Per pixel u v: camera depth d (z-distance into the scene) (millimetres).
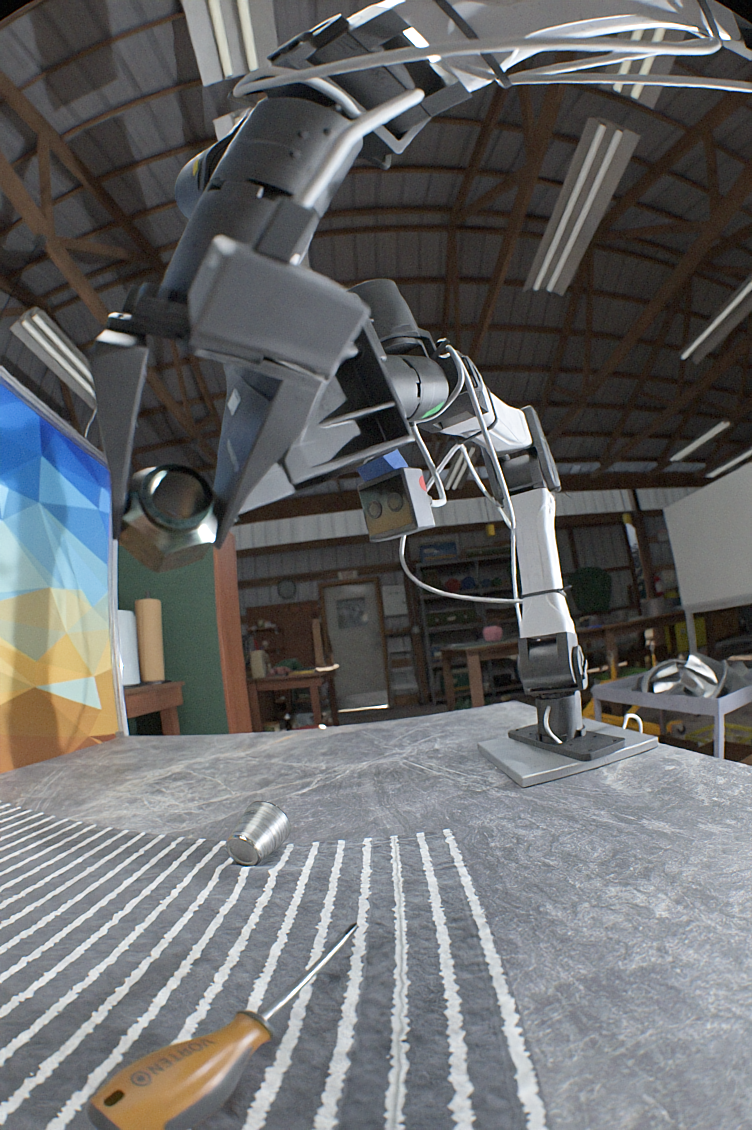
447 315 4110
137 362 119
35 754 596
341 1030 113
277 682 3418
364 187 2678
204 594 2027
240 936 192
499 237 3390
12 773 499
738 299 1704
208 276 83
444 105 109
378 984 147
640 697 1447
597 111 1397
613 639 3156
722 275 3291
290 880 267
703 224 1677
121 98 1003
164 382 4598
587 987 115
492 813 365
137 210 2303
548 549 523
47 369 3403
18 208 1072
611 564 7048
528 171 1572
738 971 77
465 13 51
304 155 109
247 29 430
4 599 586
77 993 104
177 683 1816
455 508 7093
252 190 114
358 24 61
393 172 2400
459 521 7058
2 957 104
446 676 4305
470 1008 121
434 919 204
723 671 1208
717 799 248
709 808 240
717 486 2247
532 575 527
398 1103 67
